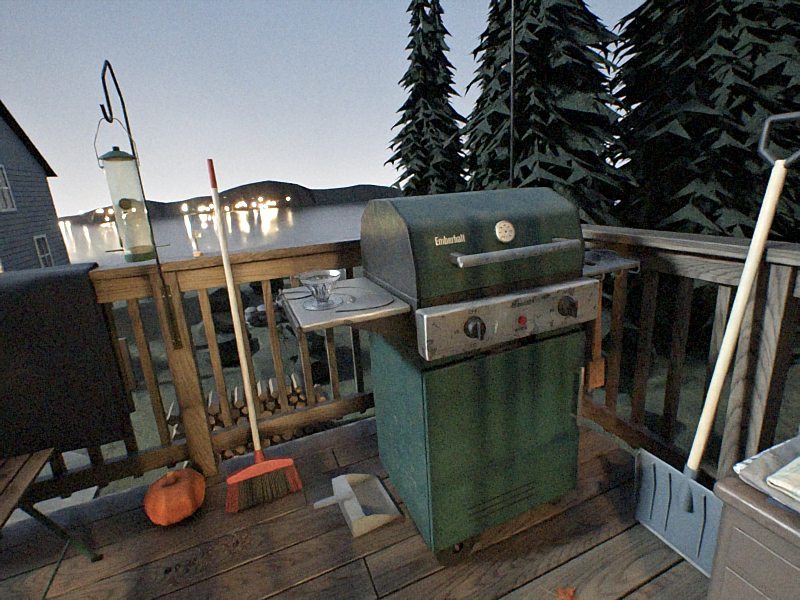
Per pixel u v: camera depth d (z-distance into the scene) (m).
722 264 1.198
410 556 1.289
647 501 1.323
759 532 0.769
